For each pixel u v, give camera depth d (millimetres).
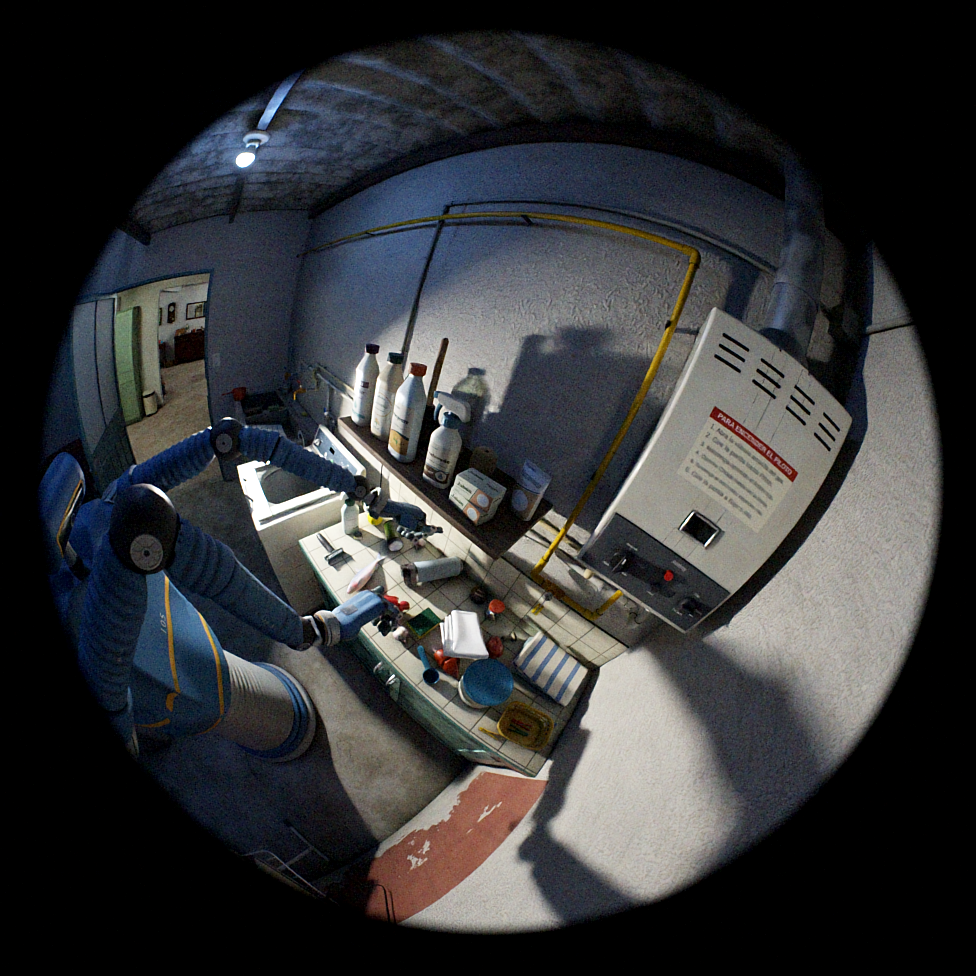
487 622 922
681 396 338
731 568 341
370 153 473
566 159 362
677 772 169
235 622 1040
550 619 886
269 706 556
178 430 1968
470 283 693
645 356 505
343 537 1017
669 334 418
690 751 189
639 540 441
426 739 997
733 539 332
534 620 934
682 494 378
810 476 219
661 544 417
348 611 552
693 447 348
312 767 604
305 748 647
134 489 108
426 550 1125
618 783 241
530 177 445
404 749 906
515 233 555
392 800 613
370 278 944
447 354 827
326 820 353
